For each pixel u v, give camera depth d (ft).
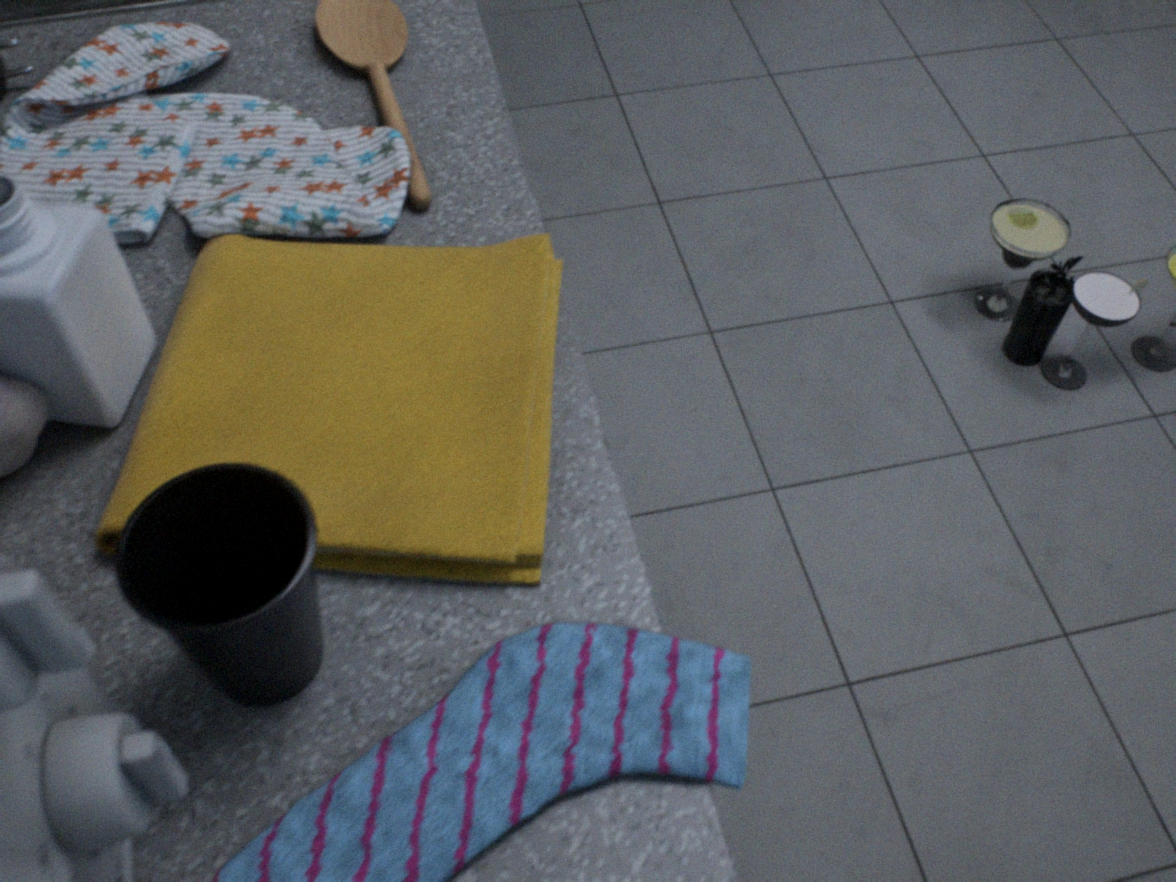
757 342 5.864
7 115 2.111
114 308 1.698
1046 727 4.649
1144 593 5.023
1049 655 4.841
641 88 7.088
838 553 5.126
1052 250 5.542
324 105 2.239
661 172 6.625
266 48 2.348
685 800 1.435
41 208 1.591
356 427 1.729
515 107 6.960
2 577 0.861
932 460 5.438
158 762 1.121
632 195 6.506
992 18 7.606
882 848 4.352
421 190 2.041
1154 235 6.384
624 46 7.345
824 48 7.367
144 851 1.386
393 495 1.649
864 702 4.706
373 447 1.708
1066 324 5.973
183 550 1.431
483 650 1.553
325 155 2.098
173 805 1.420
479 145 2.173
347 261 1.935
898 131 6.883
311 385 1.775
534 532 1.620
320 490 1.655
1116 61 7.349
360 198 1.986
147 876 1.368
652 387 5.677
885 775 4.526
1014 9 7.675
